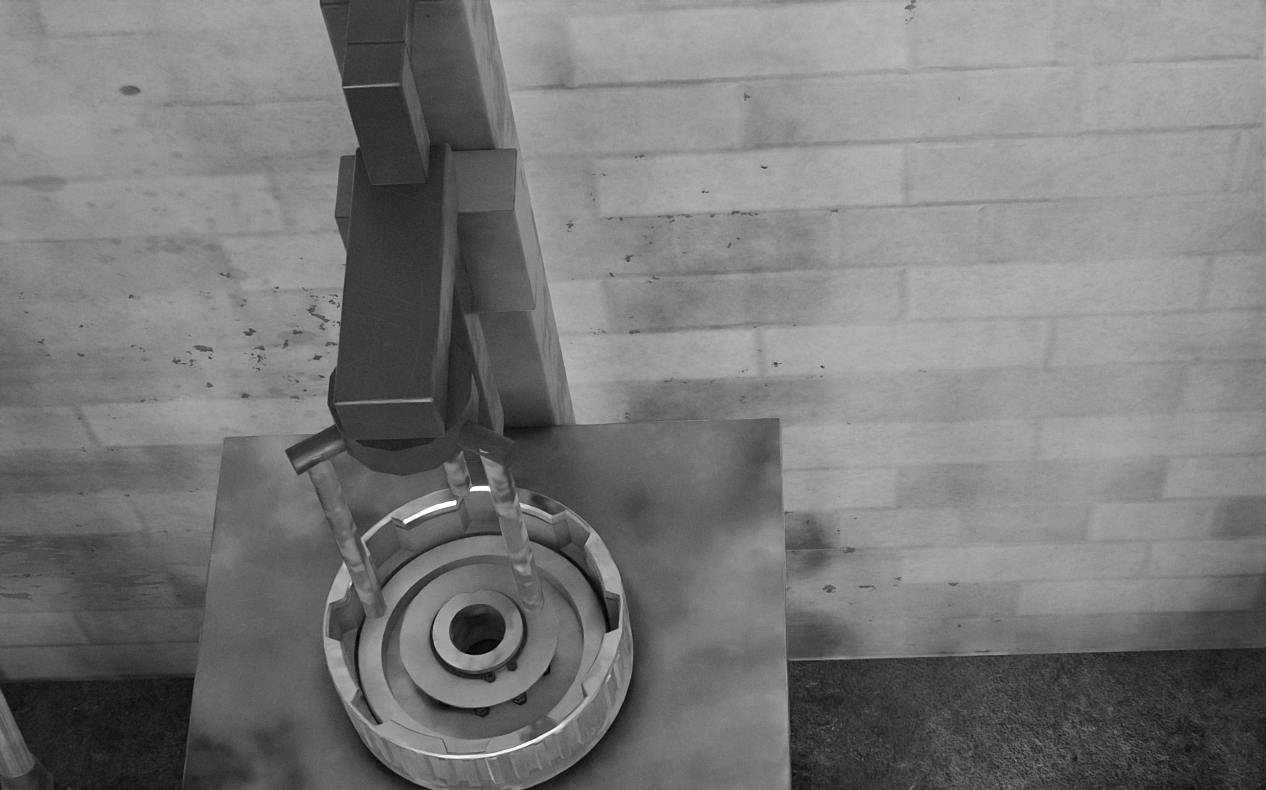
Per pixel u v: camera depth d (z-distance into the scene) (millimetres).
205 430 1761
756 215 1522
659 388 1706
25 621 2043
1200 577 1959
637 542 1202
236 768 1154
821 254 1559
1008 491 1834
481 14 1010
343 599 1137
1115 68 1393
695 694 1155
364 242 949
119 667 2123
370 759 1151
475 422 956
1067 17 1354
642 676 1163
